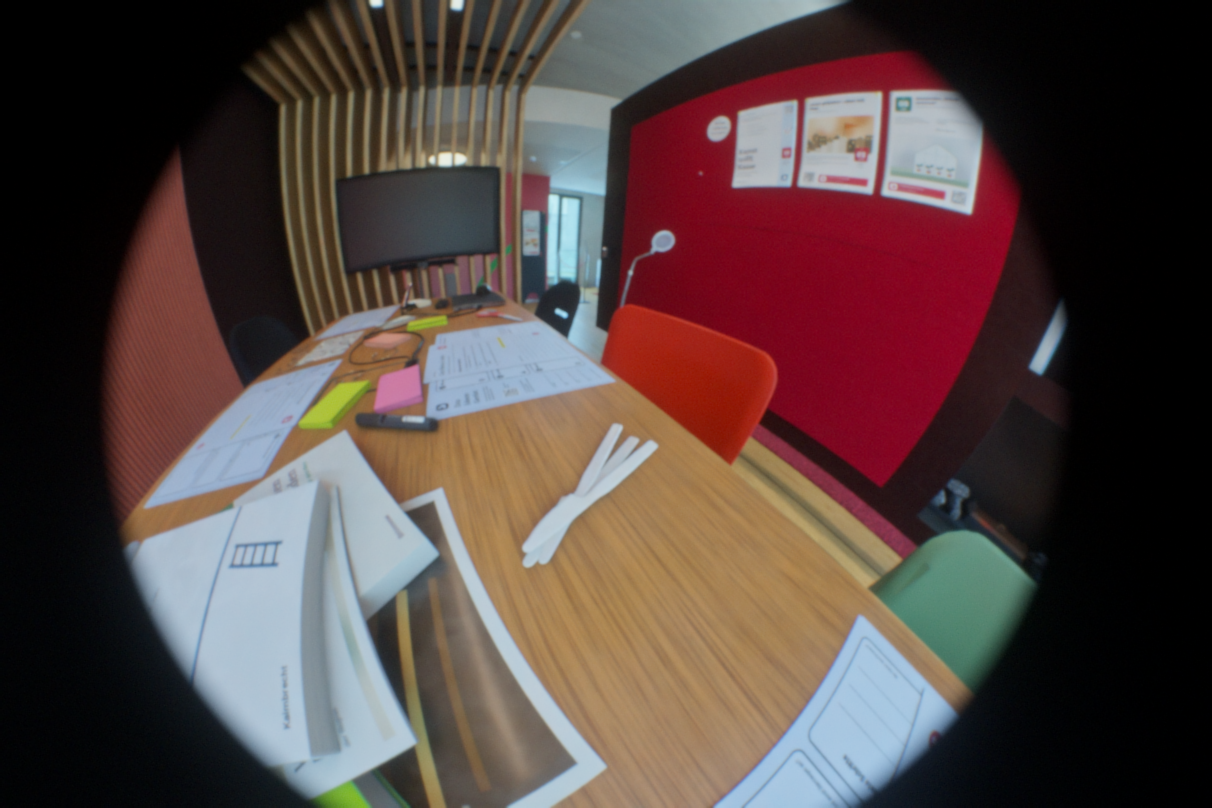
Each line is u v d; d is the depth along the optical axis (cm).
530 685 9.7
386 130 109.5
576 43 90.4
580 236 652.1
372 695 5.6
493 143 217.6
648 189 131.9
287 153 74.0
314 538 11.0
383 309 99.8
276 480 15.2
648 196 134.2
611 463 26.3
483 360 47.6
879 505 60.3
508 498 22.1
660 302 154.3
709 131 81.5
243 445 20.0
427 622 11.8
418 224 169.8
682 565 17.2
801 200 64.0
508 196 358.5
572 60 111.3
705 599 14.6
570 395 38.4
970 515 33.2
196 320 44.6
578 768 5.6
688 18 54.2
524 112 150.1
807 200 62.0
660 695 9.3
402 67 70.3
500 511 20.8
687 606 14.3
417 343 56.5
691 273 126.8
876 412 61.0
